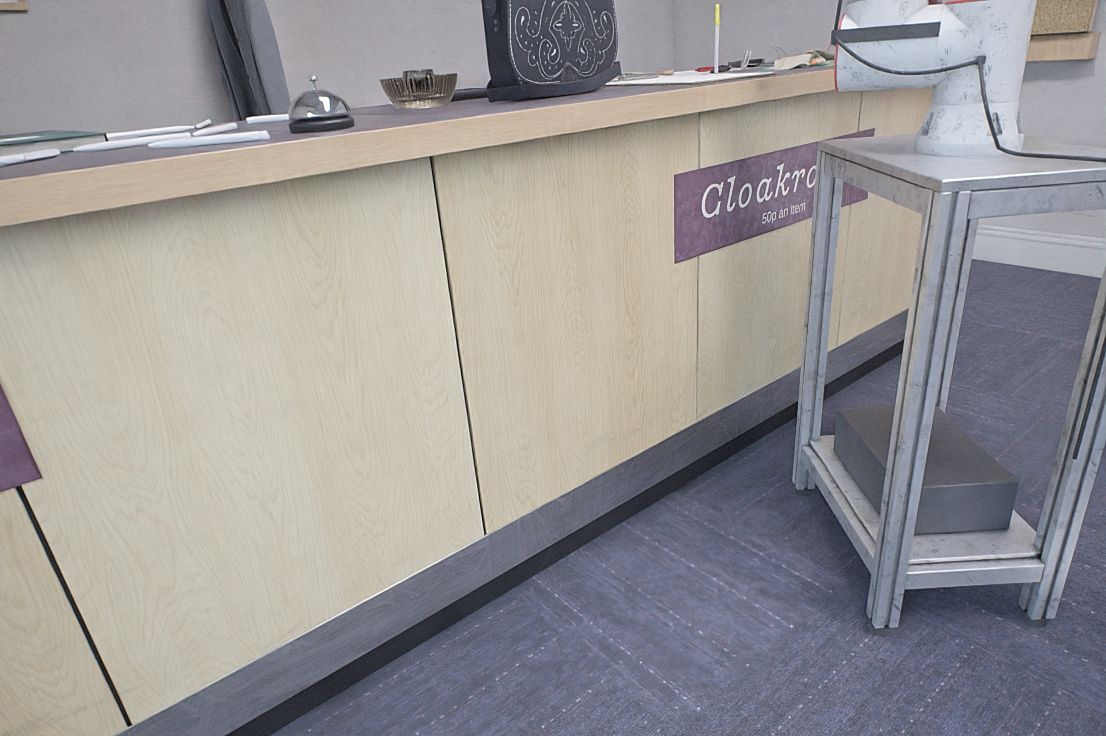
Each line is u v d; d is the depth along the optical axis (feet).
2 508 2.517
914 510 3.638
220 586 3.127
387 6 9.673
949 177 2.988
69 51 7.644
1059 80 8.868
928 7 3.414
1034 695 3.583
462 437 3.770
